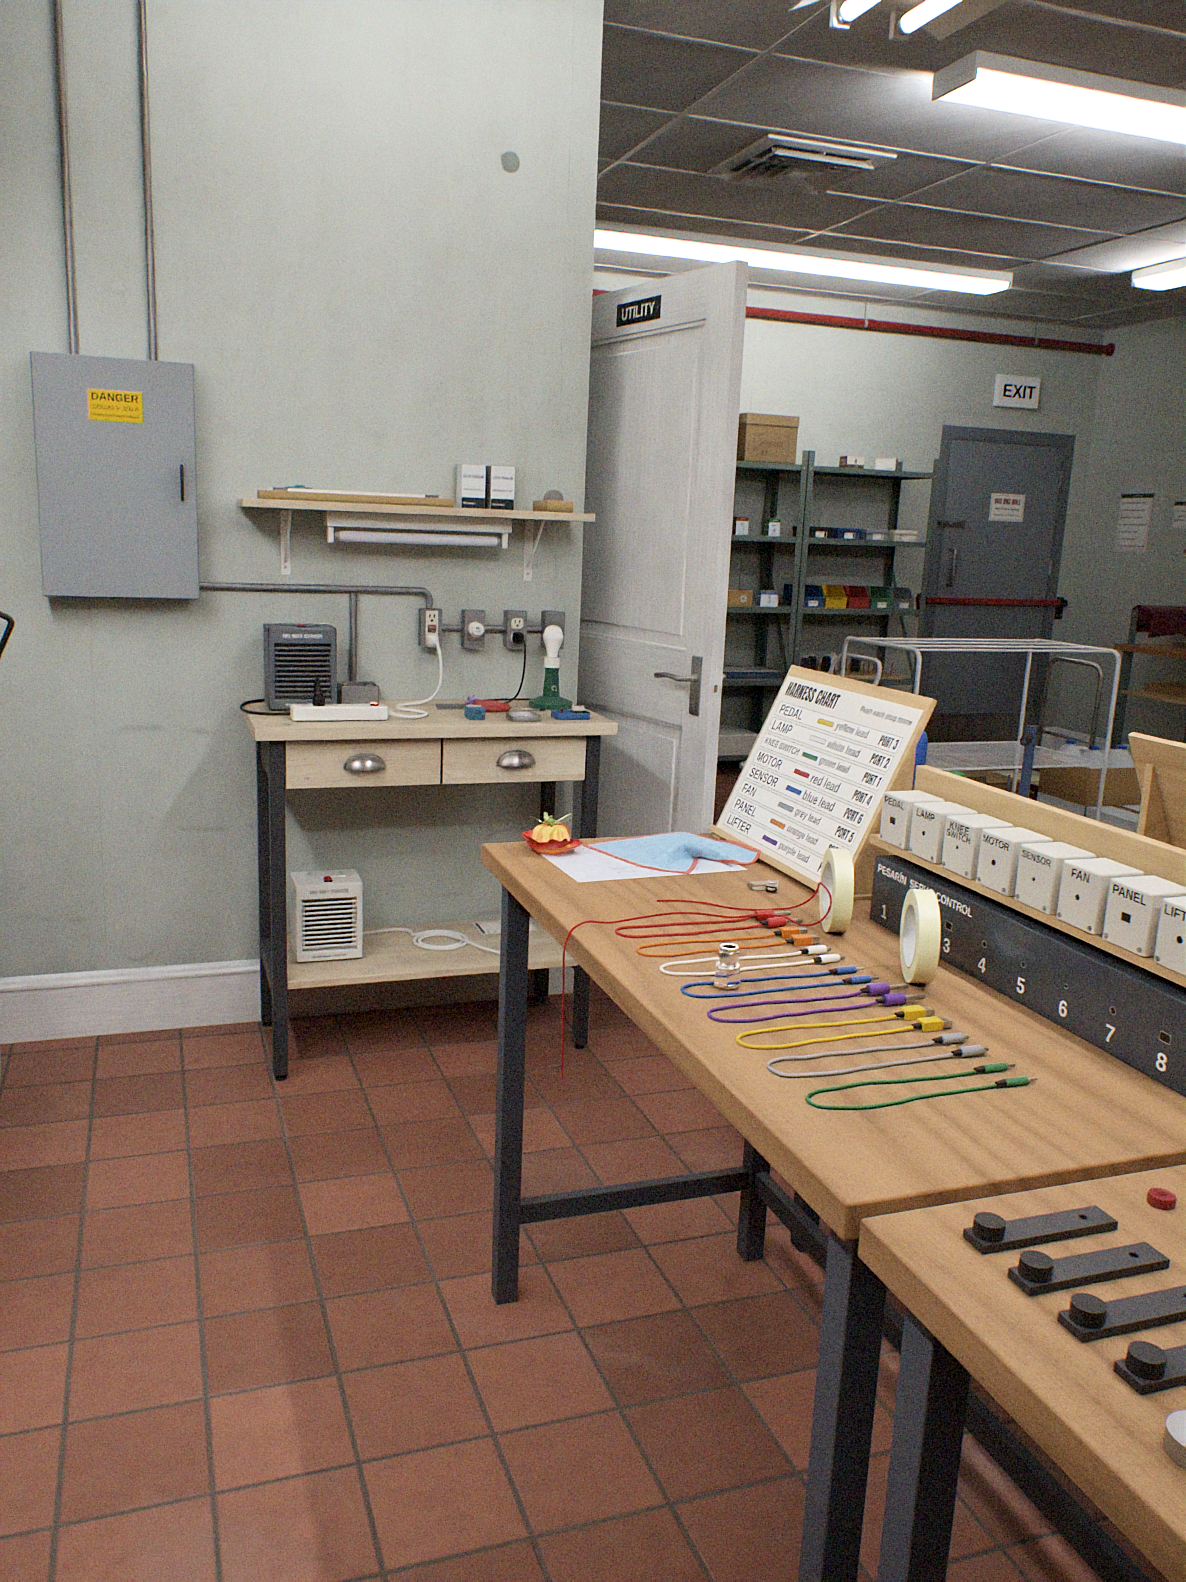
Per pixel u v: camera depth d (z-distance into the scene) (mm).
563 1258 2403
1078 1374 821
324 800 3410
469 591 3418
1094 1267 930
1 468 2977
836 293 7091
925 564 7395
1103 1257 943
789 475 7457
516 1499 1804
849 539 7195
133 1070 3129
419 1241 2440
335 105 3047
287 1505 1775
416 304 3210
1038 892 1440
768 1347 2164
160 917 3332
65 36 2832
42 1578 1637
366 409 3225
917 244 5854
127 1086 3041
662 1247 2452
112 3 2848
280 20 2968
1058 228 5457
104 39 2858
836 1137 1132
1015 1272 919
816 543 7131
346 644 3339
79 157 2892
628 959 1577
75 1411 1942
